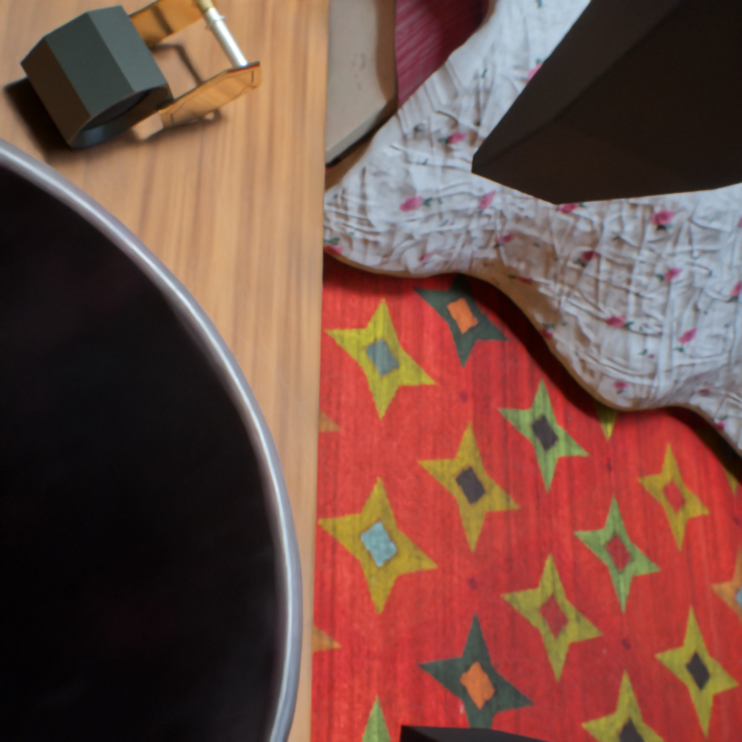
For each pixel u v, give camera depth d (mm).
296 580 145
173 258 323
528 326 1739
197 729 145
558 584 1569
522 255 1552
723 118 96
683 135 99
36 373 165
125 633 162
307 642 303
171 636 155
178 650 154
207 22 345
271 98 372
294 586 144
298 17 395
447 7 1425
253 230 346
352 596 1342
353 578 1353
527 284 1609
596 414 1764
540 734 1447
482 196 1415
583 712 1509
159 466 160
